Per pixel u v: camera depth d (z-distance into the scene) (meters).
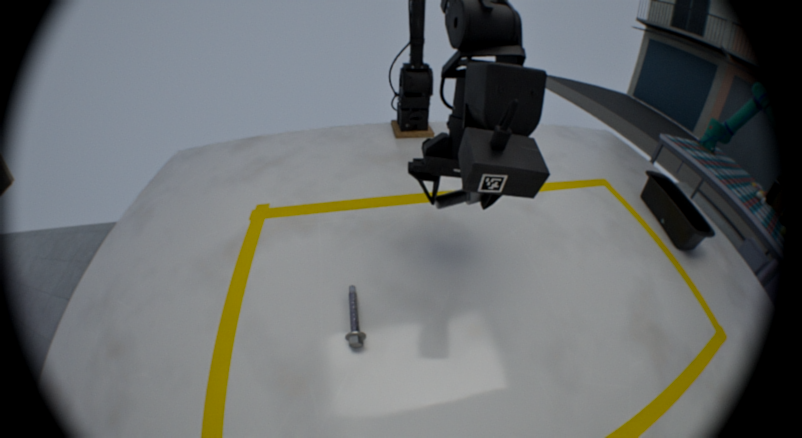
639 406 0.181
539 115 0.197
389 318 0.325
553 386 0.236
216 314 0.311
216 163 0.647
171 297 0.320
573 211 0.488
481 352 0.284
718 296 0.259
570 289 0.343
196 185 0.564
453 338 0.301
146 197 0.530
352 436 0.210
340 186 0.549
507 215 0.479
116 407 0.161
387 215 0.480
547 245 0.417
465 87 0.230
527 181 0.179
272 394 0.238
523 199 0.518
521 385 0.245
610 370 0.233
